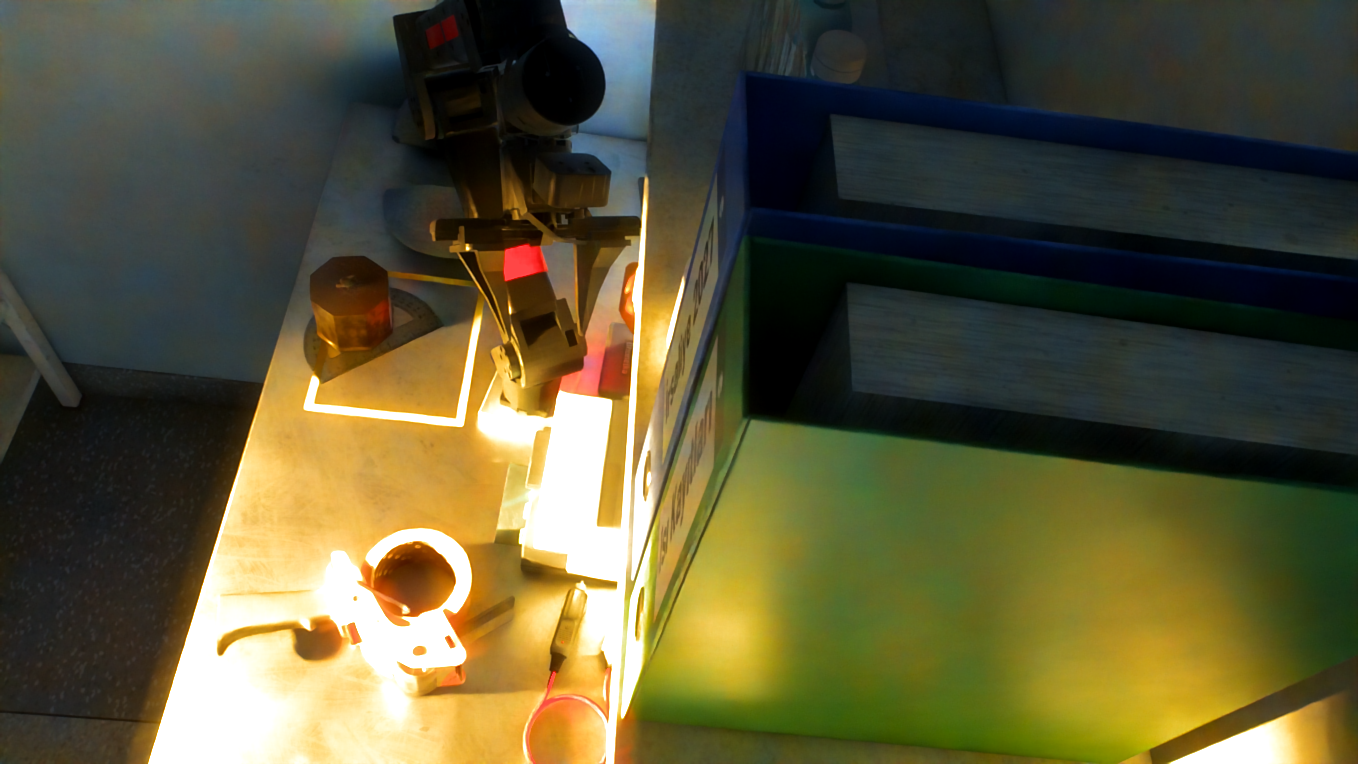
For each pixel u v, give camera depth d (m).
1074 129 0.389
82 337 1.843
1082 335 0.340
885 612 0.404
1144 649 0.423
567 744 0.918
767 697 0.505
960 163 0.378
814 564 0.369
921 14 0.940
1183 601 0.380
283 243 1.607
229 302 1.741
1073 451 0.337
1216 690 0.462
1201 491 0.310
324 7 1.238
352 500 1.014
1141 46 0.684
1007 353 0.331
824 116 0.385
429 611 0.965
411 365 1.110
